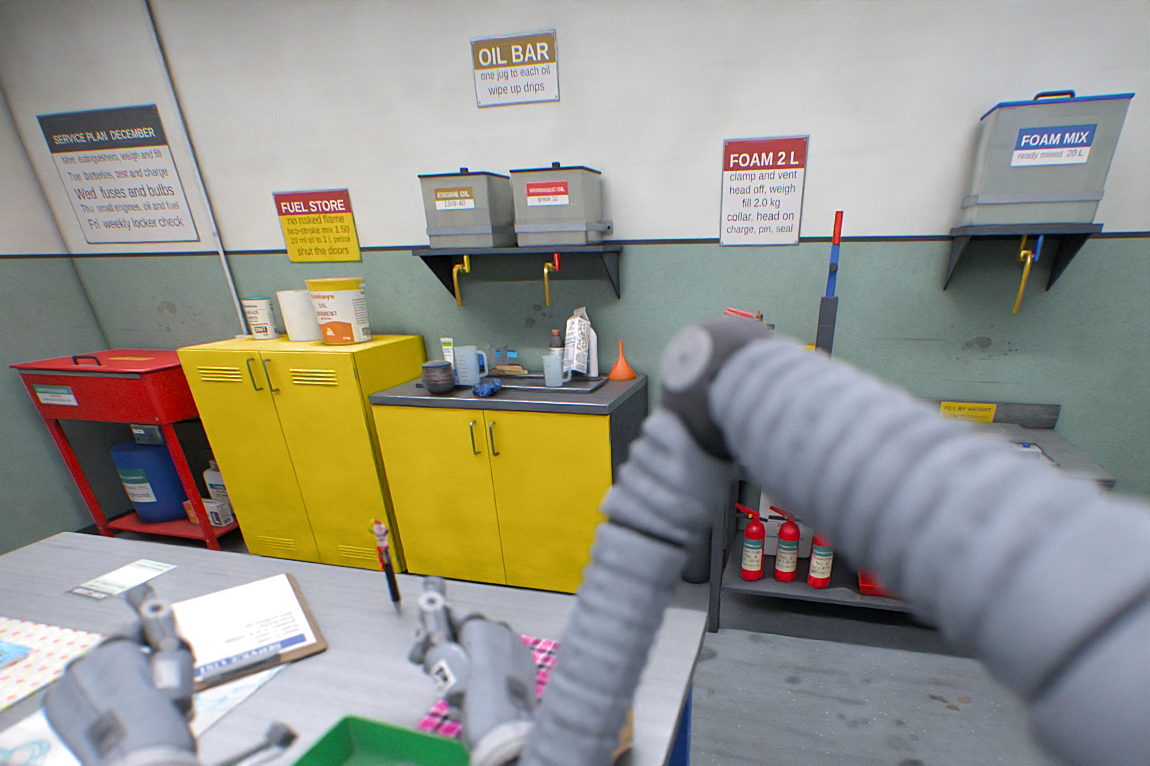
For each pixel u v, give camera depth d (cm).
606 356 263.2
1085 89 185.5
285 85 244.0
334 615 103.6
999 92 190.8
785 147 211.3
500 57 220.2
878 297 226.1
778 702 210.1
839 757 187.0
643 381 256.9
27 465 301.5
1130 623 22.1
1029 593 25.8
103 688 60.0
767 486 41.3
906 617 255.6
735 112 210.5
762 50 200.7
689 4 199.9
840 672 223.9
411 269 266.7
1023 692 27.5
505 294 261.4
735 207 223.9
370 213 259.7
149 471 311.6
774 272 231.1
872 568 35.1
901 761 184.9
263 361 244.4
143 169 276.3
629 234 237.8
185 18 241.8
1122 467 231.7
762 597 272.0
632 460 49.4
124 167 278.2
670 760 113.3
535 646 94.3
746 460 40.7
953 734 194.5
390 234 261.8
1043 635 25.3
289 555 298.1
